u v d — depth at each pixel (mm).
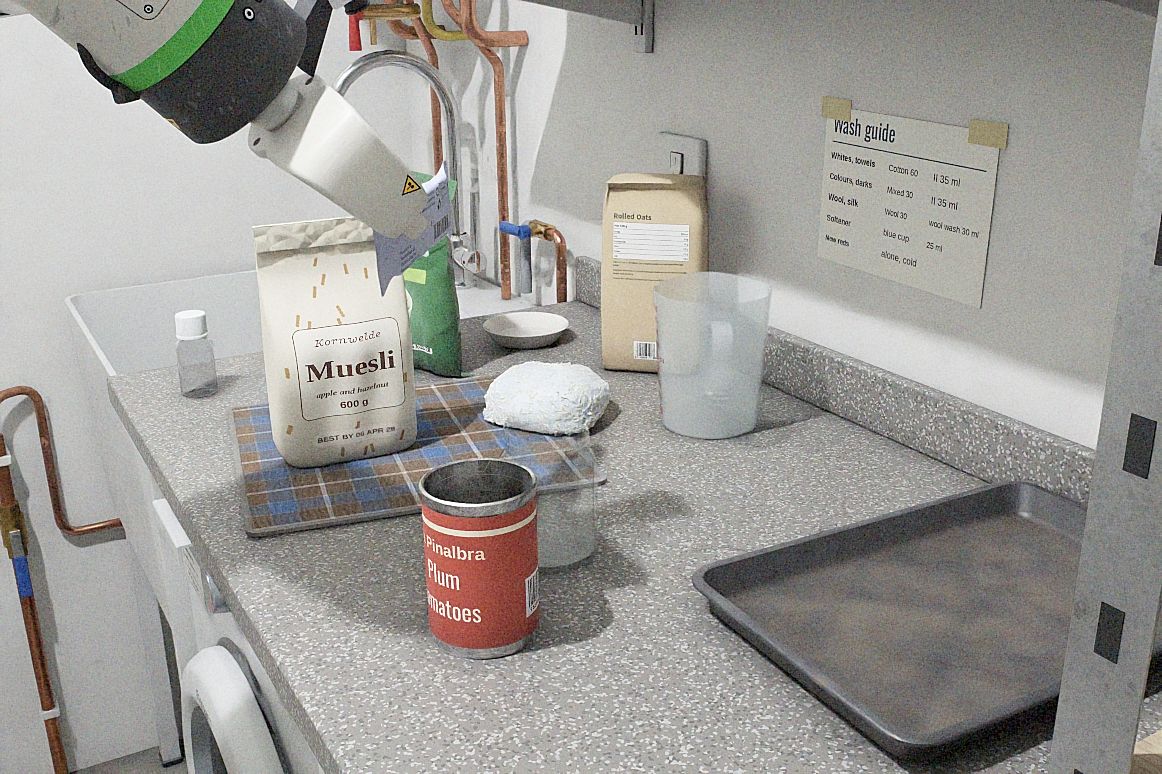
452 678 728
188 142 1845
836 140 1108
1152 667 730
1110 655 437
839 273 1141
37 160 1742
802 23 1122
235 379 1278
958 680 717
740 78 1219
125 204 1823
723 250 1299
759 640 744
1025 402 970
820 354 1159
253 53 652
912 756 639
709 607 807
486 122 1762
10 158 1722
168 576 1379
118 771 2045
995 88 939
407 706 700
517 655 752
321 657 752
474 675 731
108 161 1793
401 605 814
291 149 674
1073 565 854
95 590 1974
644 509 957
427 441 1091
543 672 734
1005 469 978
